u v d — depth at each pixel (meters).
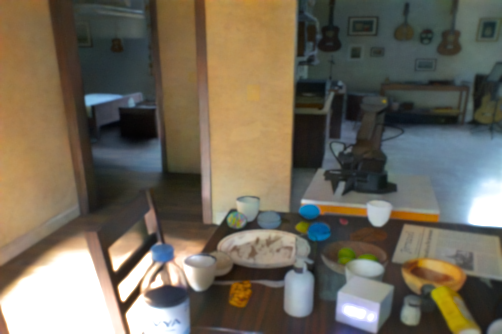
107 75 8.388
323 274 1.232
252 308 1.076
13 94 2.710
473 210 3.537
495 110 6.138
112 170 4.679
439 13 7.010
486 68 7.158
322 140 4.347
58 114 3.151
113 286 1.225
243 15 2.756
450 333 0.981
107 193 3.967
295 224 1.570
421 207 1.700
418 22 7.109
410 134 6.434
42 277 2.551
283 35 2.753
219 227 1.547
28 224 2.927
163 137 4.482
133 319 2.161
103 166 4.831
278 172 3.071
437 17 7.035
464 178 4.362
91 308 2.252
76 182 3.382
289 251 1.356
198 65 2.899
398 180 2.031
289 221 1.595
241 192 3.176
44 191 3.062
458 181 4.270
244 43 2.813
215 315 1.049
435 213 1.672
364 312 0.981
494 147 5.629
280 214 1.661
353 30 7.319
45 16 2.943
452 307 0.969
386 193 1.854
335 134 6.121
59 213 3.243
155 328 0.889
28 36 2.801
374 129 1.862
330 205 1.769
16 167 2.781
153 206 1.522
